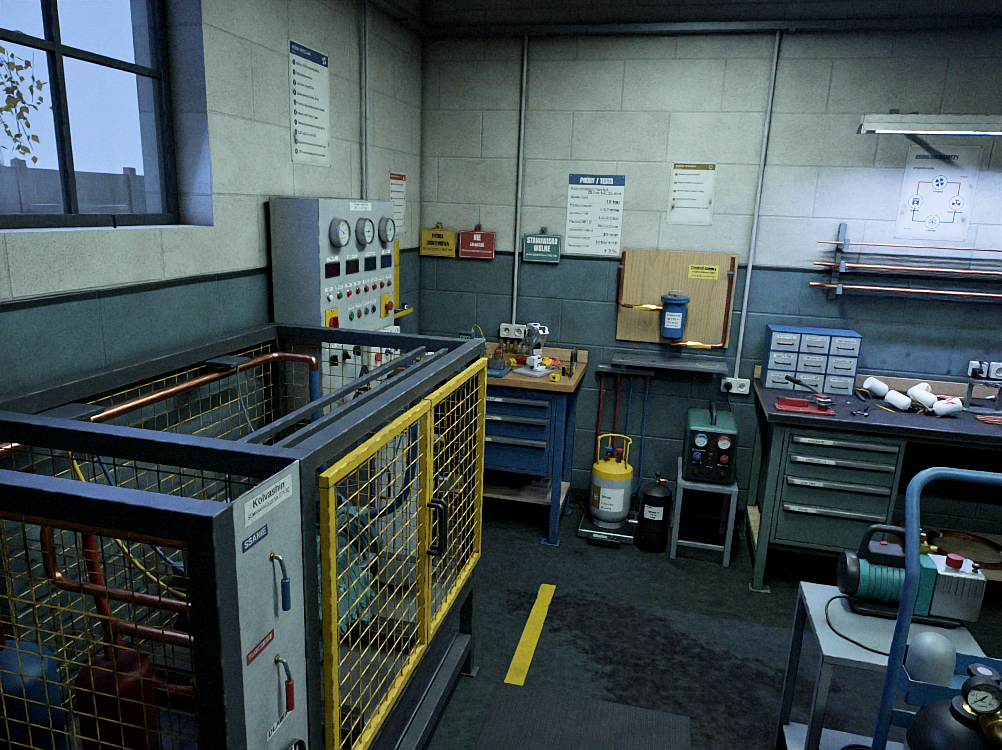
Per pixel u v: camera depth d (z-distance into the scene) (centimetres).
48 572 143.7
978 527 370.1
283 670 127.0
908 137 337.9
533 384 353.3
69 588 143.2
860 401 339.5
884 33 330.8
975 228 339.7
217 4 218.3
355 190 322.1
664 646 292.1
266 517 116.4
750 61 346.9
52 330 171.4
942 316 351.8
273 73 250.8
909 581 143.4
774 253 364.1
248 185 242.8
